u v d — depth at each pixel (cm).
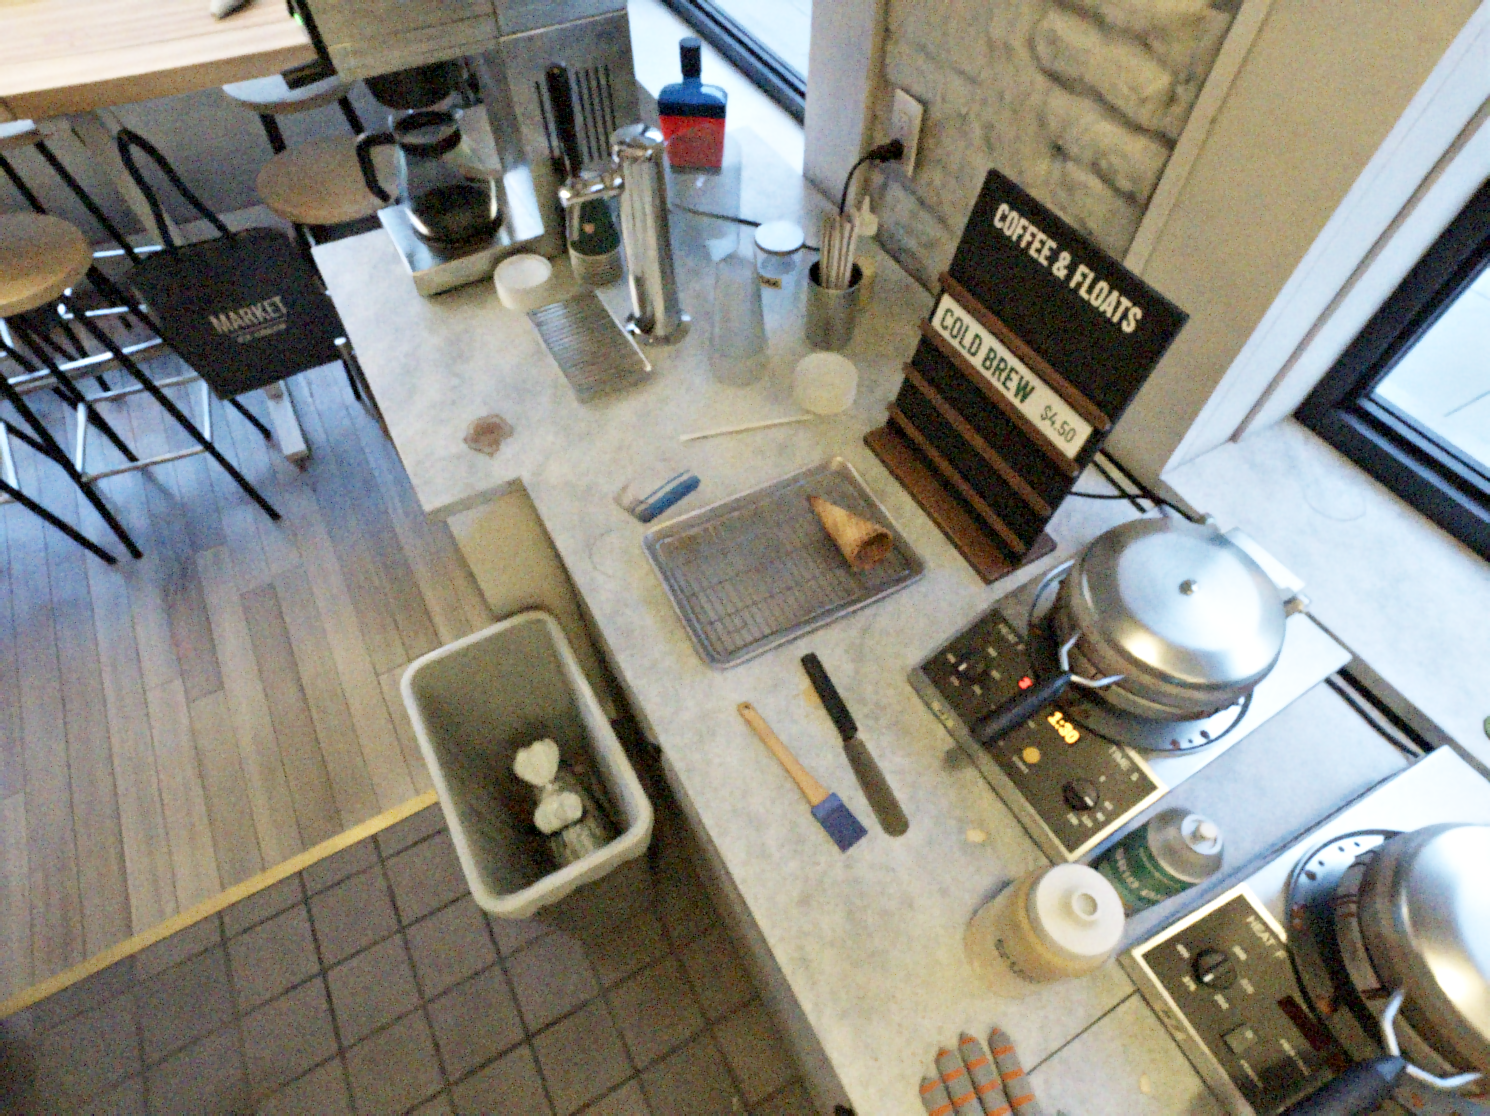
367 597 211.5
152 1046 155.2
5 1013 158.6
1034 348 92.8
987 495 106.1
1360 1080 59.1
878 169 143.3
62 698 195.2
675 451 119.0
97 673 198.6
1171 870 69.4
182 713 192.9
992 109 114.0
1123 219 102.8
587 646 161.6
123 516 225.6
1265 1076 70.7
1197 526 84.4
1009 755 87.2
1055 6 99.5
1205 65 86.4
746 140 167.8
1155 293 78.9
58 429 243.6
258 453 239.2
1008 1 104.5
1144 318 80.2
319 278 214.4
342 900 169.6
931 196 133.0
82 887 171.1
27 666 199.6
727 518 111.8
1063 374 90.4
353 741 189.2
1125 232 103.3
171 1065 153.6
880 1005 78.7
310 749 188.1
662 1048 155.0
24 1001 159.6
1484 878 64.1
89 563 216.7
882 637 101.8
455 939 165.5
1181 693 75.8
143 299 179.9
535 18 114.0
